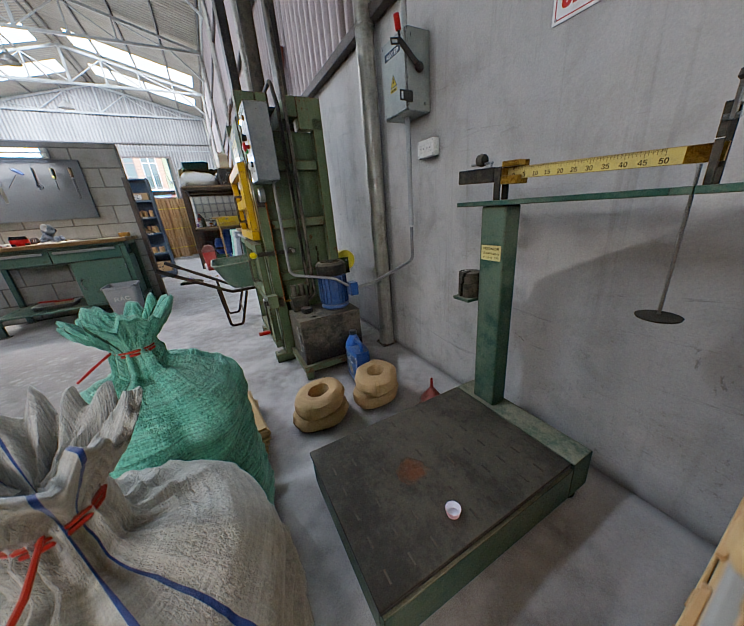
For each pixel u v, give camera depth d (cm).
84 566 28.4
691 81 65.0
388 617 59.1
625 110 75.8
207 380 69.5
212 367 75.6
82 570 28.4
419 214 159.3
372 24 151.5
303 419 126.0
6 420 31.5
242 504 41.1
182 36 831.8
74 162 316.9
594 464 105.6
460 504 77.4
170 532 33.8
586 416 104.0
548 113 91.8
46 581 26.4
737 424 71.3
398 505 78.4
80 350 245.4
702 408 76.3
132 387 62.5
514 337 123.3
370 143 168.3
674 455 84.0
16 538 23.2
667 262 75.6
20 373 212.6
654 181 74.1
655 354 82.3
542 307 109.0
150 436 58.9
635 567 77.4
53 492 23.3
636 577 75.4
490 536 72.0
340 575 80.5
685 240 71.7
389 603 59.2
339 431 133.1
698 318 73.0
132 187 529.6
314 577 80.5
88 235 339.2
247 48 169.8
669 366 80.2
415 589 62.0
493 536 72.6
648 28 68.8
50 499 22.6
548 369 112.8
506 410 111.3
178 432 62.5
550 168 77.3
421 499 79.5
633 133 75.5
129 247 353.3
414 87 128.1
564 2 81.4
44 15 835.6
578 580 75.7
